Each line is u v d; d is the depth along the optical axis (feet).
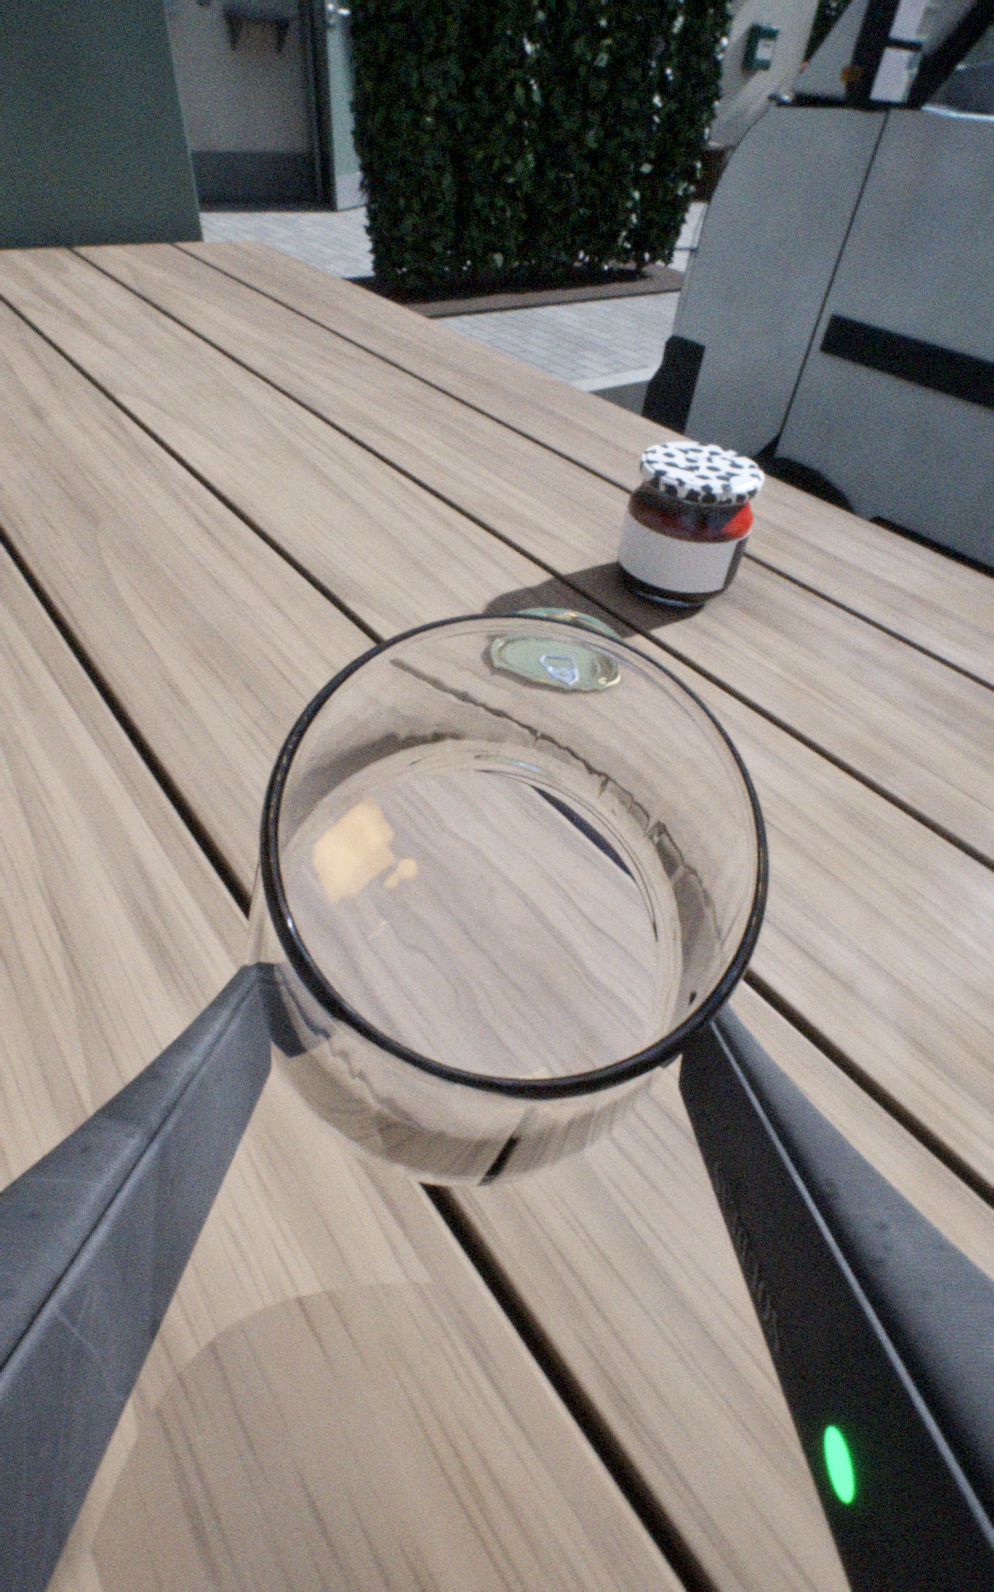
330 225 17.097
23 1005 0.833
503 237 12.698
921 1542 0.177
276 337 2.634
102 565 1.489
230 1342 0.637
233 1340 0.638
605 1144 0.778
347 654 1.345
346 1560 0.552
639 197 14.219
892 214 6.729
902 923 1.014
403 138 11.028
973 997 0.940
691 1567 0.572
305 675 1.292
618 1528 0.576
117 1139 0.255
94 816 1.033
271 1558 0.550
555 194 12.885
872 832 1.132
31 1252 0.209
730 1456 0.611
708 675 1.398
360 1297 0.667
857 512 8.045
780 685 1.385
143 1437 0.591
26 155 3.155
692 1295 0.689
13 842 0.990
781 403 8.219
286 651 1.337
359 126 11.255
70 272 3.024
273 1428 0.601
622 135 13.042
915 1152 0.797
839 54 6.563
